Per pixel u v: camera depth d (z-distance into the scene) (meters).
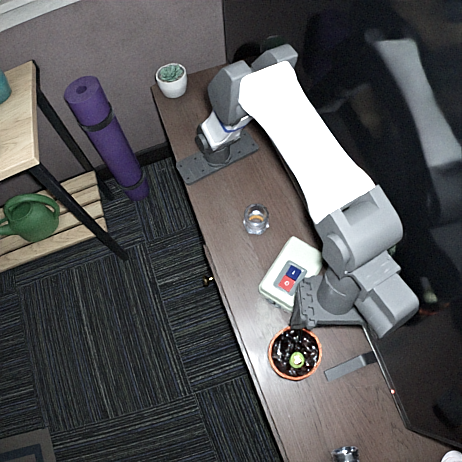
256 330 0.673
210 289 1.277
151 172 1.493
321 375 0.631
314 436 0.585
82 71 0.973
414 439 0.565
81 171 1.392
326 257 0.381
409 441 0.564
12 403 1.127
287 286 0.630
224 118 0.463
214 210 0.782
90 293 1.293
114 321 1.246
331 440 0.579
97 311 1.263
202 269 1.309
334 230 0.343
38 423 1.097
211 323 1.227
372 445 0.568
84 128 0.988
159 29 0.945
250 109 0.403
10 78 0.766
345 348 0.648
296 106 0.362
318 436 0.584
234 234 0.757
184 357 1.184
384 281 0.357
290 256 0.657
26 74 0.765
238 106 0.439
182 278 1.299
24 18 0.737
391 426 0.579
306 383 0.627
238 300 0.699
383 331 0.355
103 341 1.217
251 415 1.093
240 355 1.177
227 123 0.462
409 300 0.339
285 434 0.590
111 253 1.354
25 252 1.112
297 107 0.362
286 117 0.361
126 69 1.034
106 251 1.359
